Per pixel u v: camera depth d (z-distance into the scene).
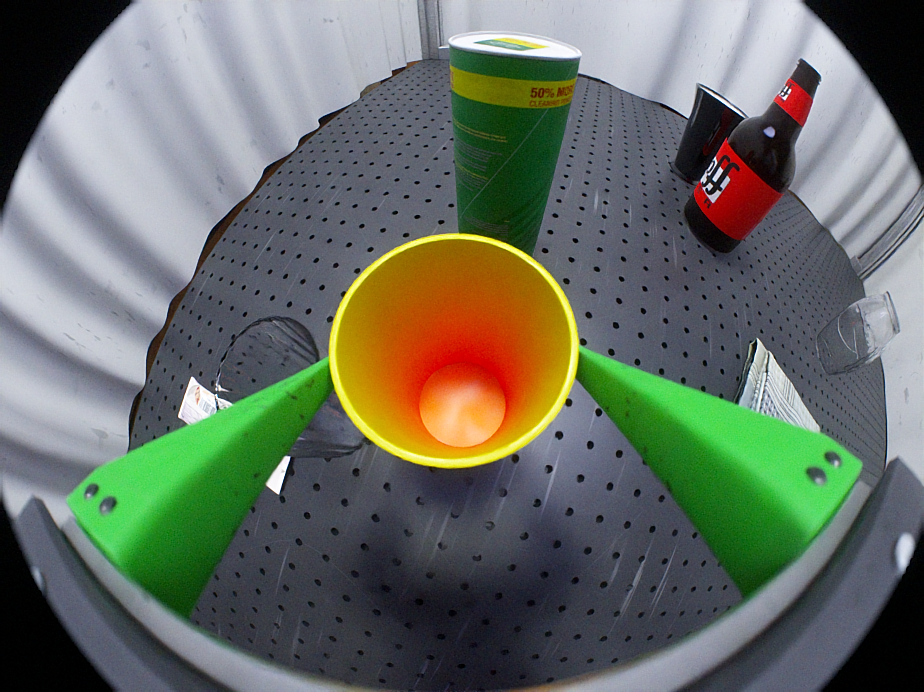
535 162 0.140
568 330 0.095
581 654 0.141
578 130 0.337
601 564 0.170
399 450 0.082
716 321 0.233
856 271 0.294
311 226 0.274
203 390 0.202
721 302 0.241
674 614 0.145
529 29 0.375
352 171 0.304
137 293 0.192
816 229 0.326
